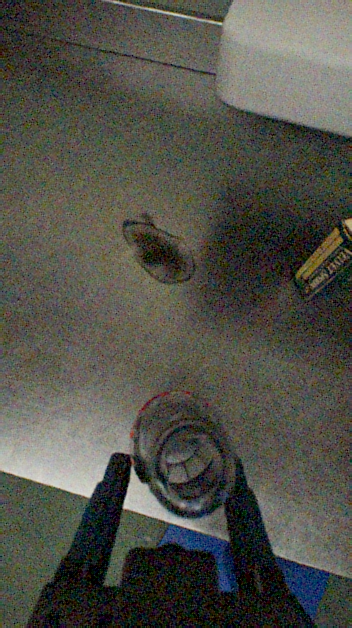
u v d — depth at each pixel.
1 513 0.882
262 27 0.114
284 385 0.246
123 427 0.226
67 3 0.387
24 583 0.821
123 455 0.145
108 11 0.383
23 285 0.270
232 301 0.275
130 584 0.065
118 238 0.297
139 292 0.274
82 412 0.229
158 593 0.064
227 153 0.355
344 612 0.833
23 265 0.279
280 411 0.237
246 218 0.316
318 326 0.269
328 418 0.237
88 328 0.257
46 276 0.275
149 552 0.073
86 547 0.097
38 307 0.262
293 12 0.121
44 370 0.240
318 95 0.121
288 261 0.297
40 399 0.231
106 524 0.106
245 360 0.253
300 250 0.303
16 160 0.332
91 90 0.390
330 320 0.272
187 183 0.332
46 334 0.253
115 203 0.315
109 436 0.223
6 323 0.255
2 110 0.365
